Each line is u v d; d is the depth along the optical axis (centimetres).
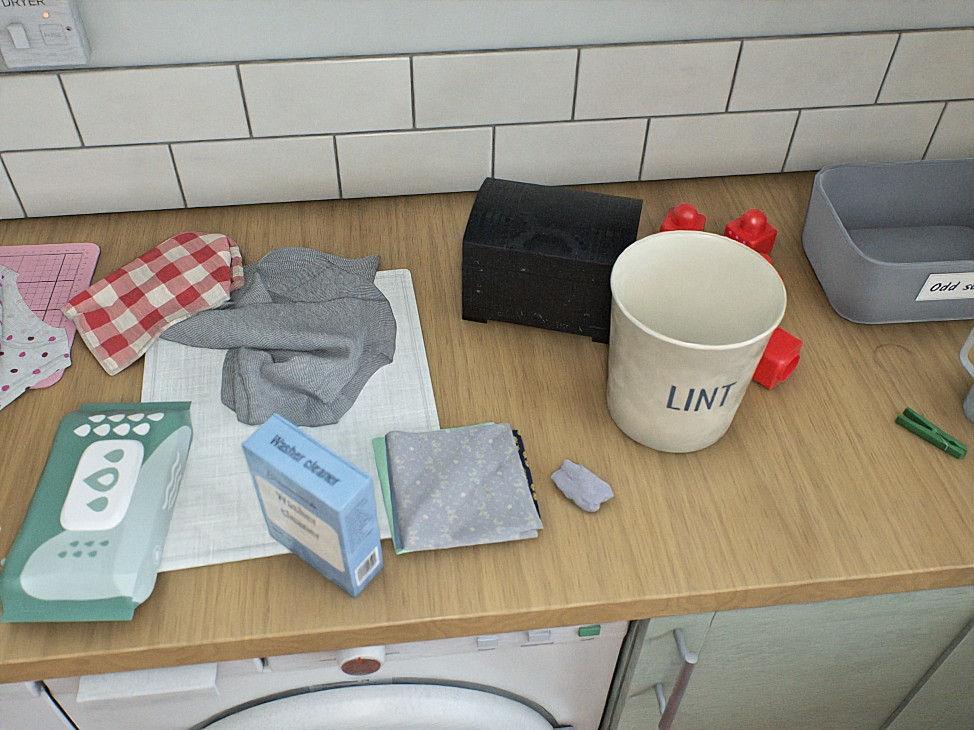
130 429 87.4
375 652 89.4
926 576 85.0
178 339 101.4
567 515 87.9
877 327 105.9
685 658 87.3
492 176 121.5
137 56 104.4
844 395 98.7
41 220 117.6
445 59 108.0
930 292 101.6
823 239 107.6
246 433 93.9
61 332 103.2
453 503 86.9
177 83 106.4
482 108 113.4
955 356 102.9
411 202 121.0
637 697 102.6
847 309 105.1
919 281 100.3
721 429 92.0
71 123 108.6
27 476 90.3
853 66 115.0
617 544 85.8
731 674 102.9
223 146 113.1
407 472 88.5
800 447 93.8
